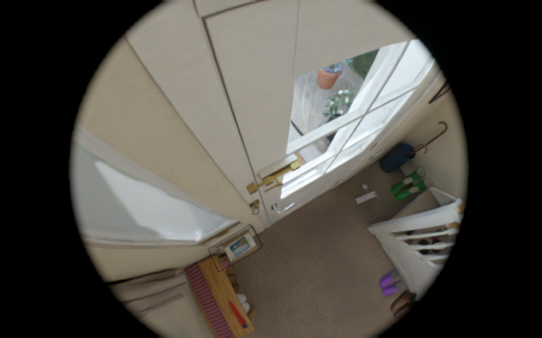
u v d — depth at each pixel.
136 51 0.111
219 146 0.265
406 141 1.922
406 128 1.362
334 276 1.756
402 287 1.651
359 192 2.097
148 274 0.915
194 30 0.124
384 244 1.793
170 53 0.127
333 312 1.617
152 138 0.205
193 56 0.139
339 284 1.721
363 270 1.760
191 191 0.371
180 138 0.231
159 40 0.114
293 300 1.685
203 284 1.362
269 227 1.983
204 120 0.207
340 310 1.620
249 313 1.554
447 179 1.609
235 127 0.272
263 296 1.711
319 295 1.691
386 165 2.079
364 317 1.569
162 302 0.861
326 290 1.706
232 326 1.255
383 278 1.684
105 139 0.168
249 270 1.816
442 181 1.681
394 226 1.454
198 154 0.280
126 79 0.135
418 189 1.812
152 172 0.256
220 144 0.262
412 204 1.811
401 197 1.979
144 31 0.102
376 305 1.607
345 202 2.058
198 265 1.439
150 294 0.766
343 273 1.762
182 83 0.154
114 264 0.496
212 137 0.240
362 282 1.713
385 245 1.762
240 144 0.300
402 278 1.690
